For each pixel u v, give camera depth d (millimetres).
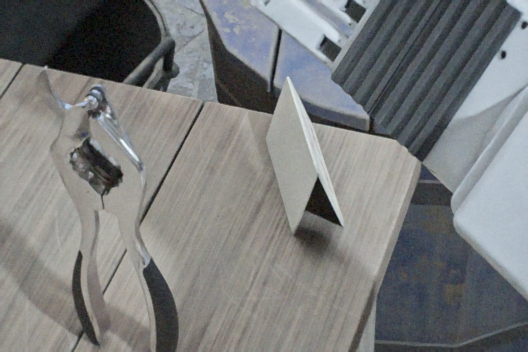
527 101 451
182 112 819
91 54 1870
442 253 1159
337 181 773
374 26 533
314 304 711
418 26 518
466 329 1249
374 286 725
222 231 750
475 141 504
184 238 747
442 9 513
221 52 1143
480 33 502
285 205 759
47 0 1825
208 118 815
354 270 726
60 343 699
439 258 1165
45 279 730
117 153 580
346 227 748
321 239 743
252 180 777
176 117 817
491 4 498
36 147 803
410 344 1266
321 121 1076
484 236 452
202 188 774
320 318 704
